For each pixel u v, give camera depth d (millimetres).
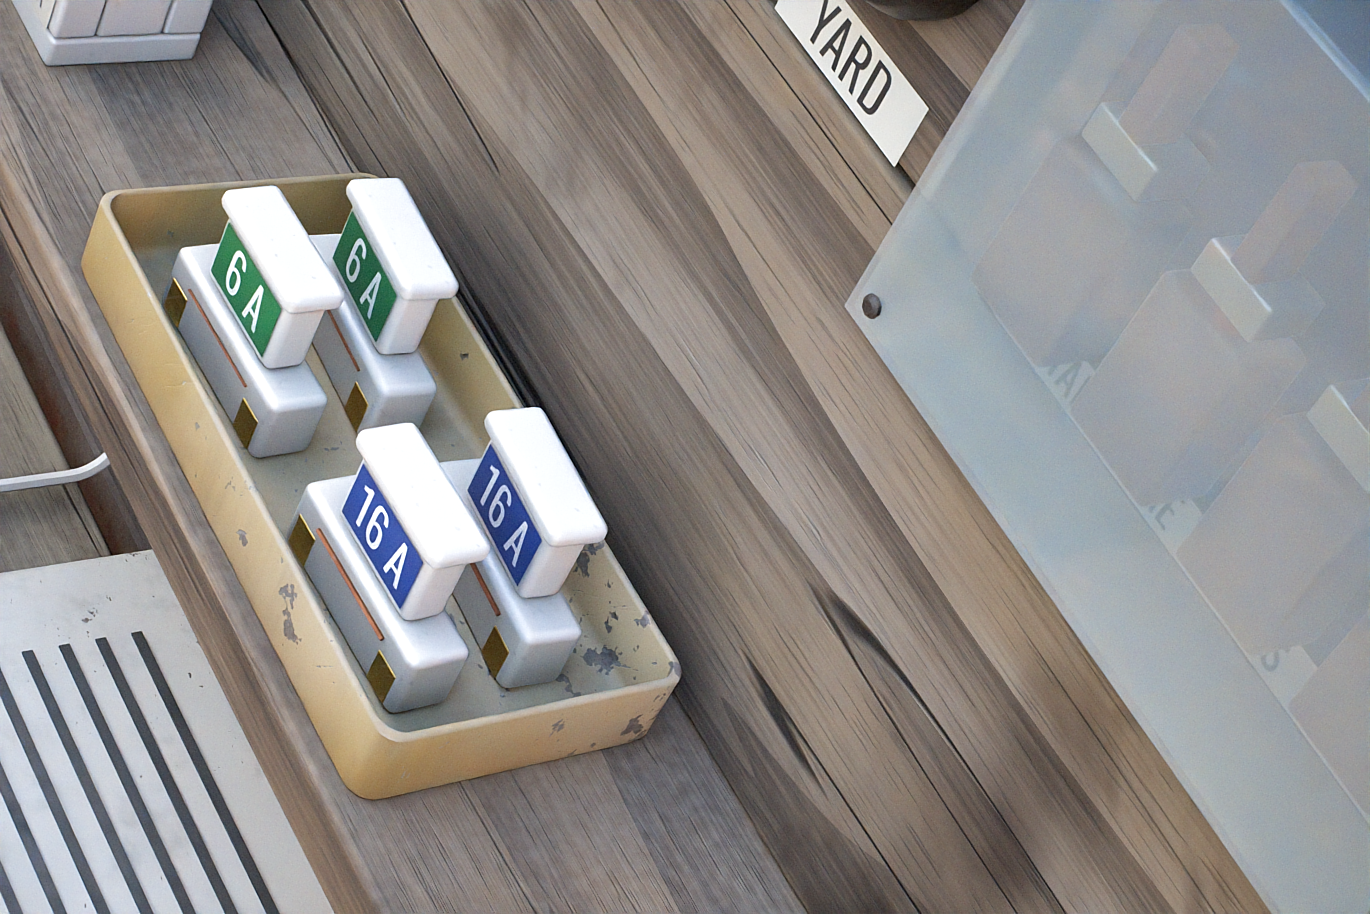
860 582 701
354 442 793
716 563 751
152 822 885
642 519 777
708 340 741
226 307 775
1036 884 661
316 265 753
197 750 913
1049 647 647
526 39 795
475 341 806
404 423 723
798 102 697
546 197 796
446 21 829
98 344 785
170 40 880
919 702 688
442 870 701
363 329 792
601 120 769
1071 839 648
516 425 739
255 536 727
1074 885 650
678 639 770
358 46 873
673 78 739
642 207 758
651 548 775
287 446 773
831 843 724
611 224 771
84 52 864
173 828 888
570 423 801
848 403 696
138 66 880
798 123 698
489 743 711
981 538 661
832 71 684
